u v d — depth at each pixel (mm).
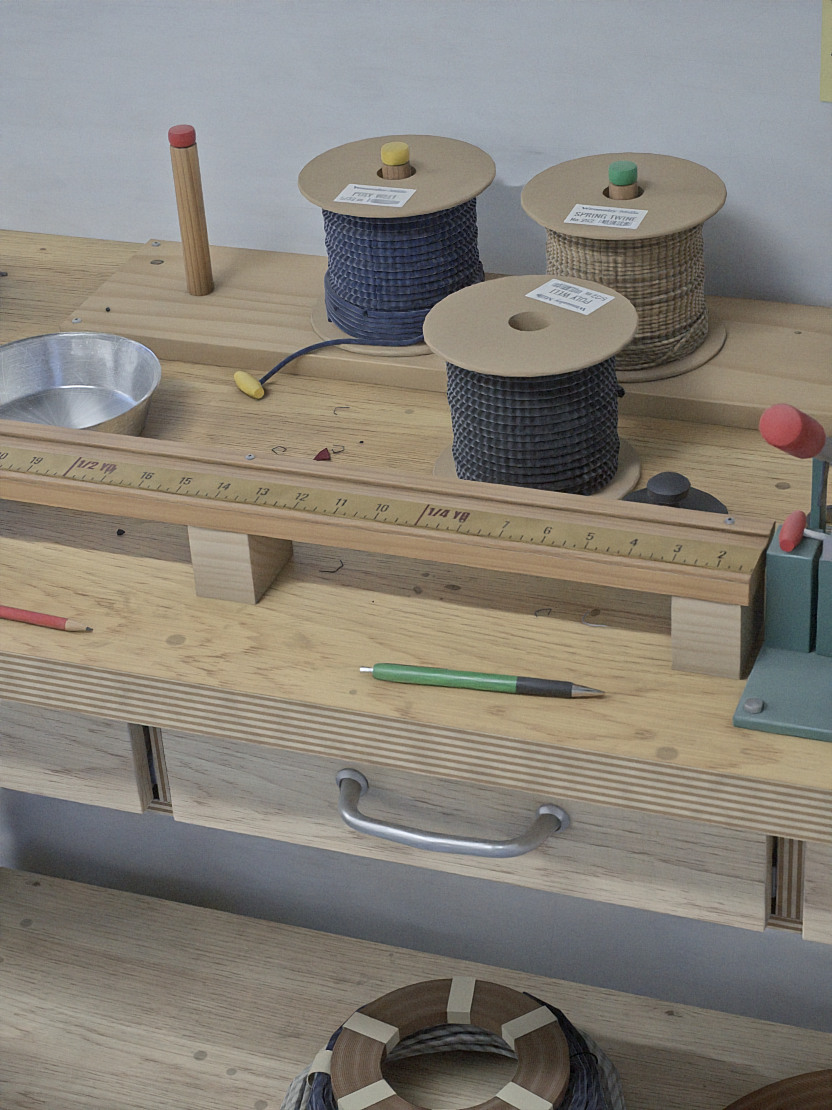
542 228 1746
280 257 1796
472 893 2132
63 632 1407
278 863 2200
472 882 2125
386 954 2106
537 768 1297
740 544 1312
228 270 1782
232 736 1366
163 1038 2033
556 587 1414
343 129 1761
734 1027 2000
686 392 1573
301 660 1366
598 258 1561
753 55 1616
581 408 1456
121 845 2262
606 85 1667
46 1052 2027
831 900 1349
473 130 1723
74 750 1502
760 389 1570
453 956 2183
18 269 1852
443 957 2098
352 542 1364
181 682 1357
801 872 1371
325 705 1328
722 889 1373
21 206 1903
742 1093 1934
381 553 1460
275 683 1348
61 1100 1977
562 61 1669
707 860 1365
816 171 1645
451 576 1432
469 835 1421
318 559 1458
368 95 1738
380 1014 1901
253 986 2082
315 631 1391
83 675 1382
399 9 1692
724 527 1328
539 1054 1851
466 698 1324
